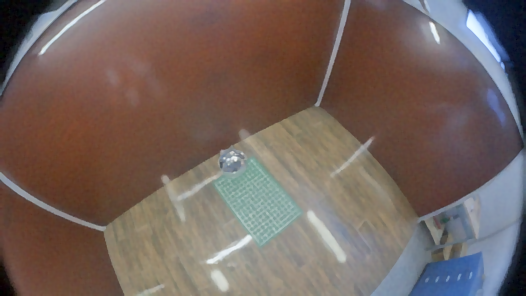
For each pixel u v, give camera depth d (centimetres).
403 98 59.4
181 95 55.4
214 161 98.3
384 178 93.2
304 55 72.0
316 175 94.2
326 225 80.9
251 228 80.6
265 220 82.4
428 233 133.7
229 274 70.3
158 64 39.8
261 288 67.2
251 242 77.7
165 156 74.6
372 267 68.3
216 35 42.8
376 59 59.8
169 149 73.0
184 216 83.0
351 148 103.6
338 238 77.5
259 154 100.5
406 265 120.6
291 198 87.7
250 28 46.4
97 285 43.7
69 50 13.5
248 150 101.8
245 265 72.5
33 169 20.5
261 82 74.1
